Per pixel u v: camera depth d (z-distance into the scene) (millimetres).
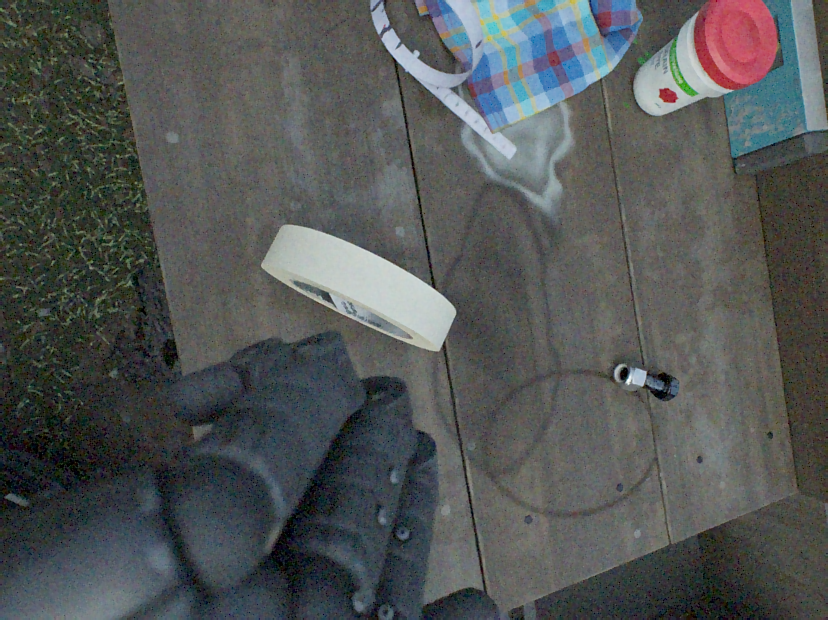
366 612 66
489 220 363
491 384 362
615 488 397
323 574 58
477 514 358
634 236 404
